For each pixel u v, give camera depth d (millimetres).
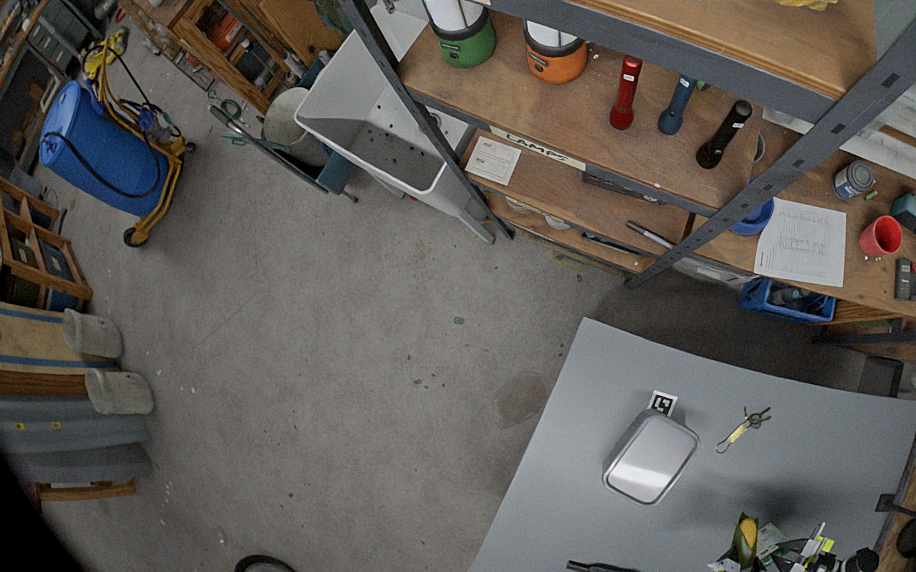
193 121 1876
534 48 574
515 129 601
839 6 324
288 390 1280
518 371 1485
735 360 1542
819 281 955
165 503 654
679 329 1608
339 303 1533
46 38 1383
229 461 991
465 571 970
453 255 1704
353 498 1076
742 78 317
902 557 839
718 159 564
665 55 331
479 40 608
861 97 272
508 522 685
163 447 868
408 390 1389
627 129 611
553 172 1031
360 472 1154
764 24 305
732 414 859
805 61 291
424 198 1053
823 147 342
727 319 1632
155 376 1079
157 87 1963
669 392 889
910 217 981
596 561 638
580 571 607
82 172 944
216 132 1861
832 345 1492
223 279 1472
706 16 304
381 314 1538
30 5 1161
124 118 1310
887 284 947
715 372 916
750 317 1637
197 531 649
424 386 1408
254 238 1610
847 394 869
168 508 644
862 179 1002
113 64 2021
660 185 572
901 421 808
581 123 612
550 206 988
